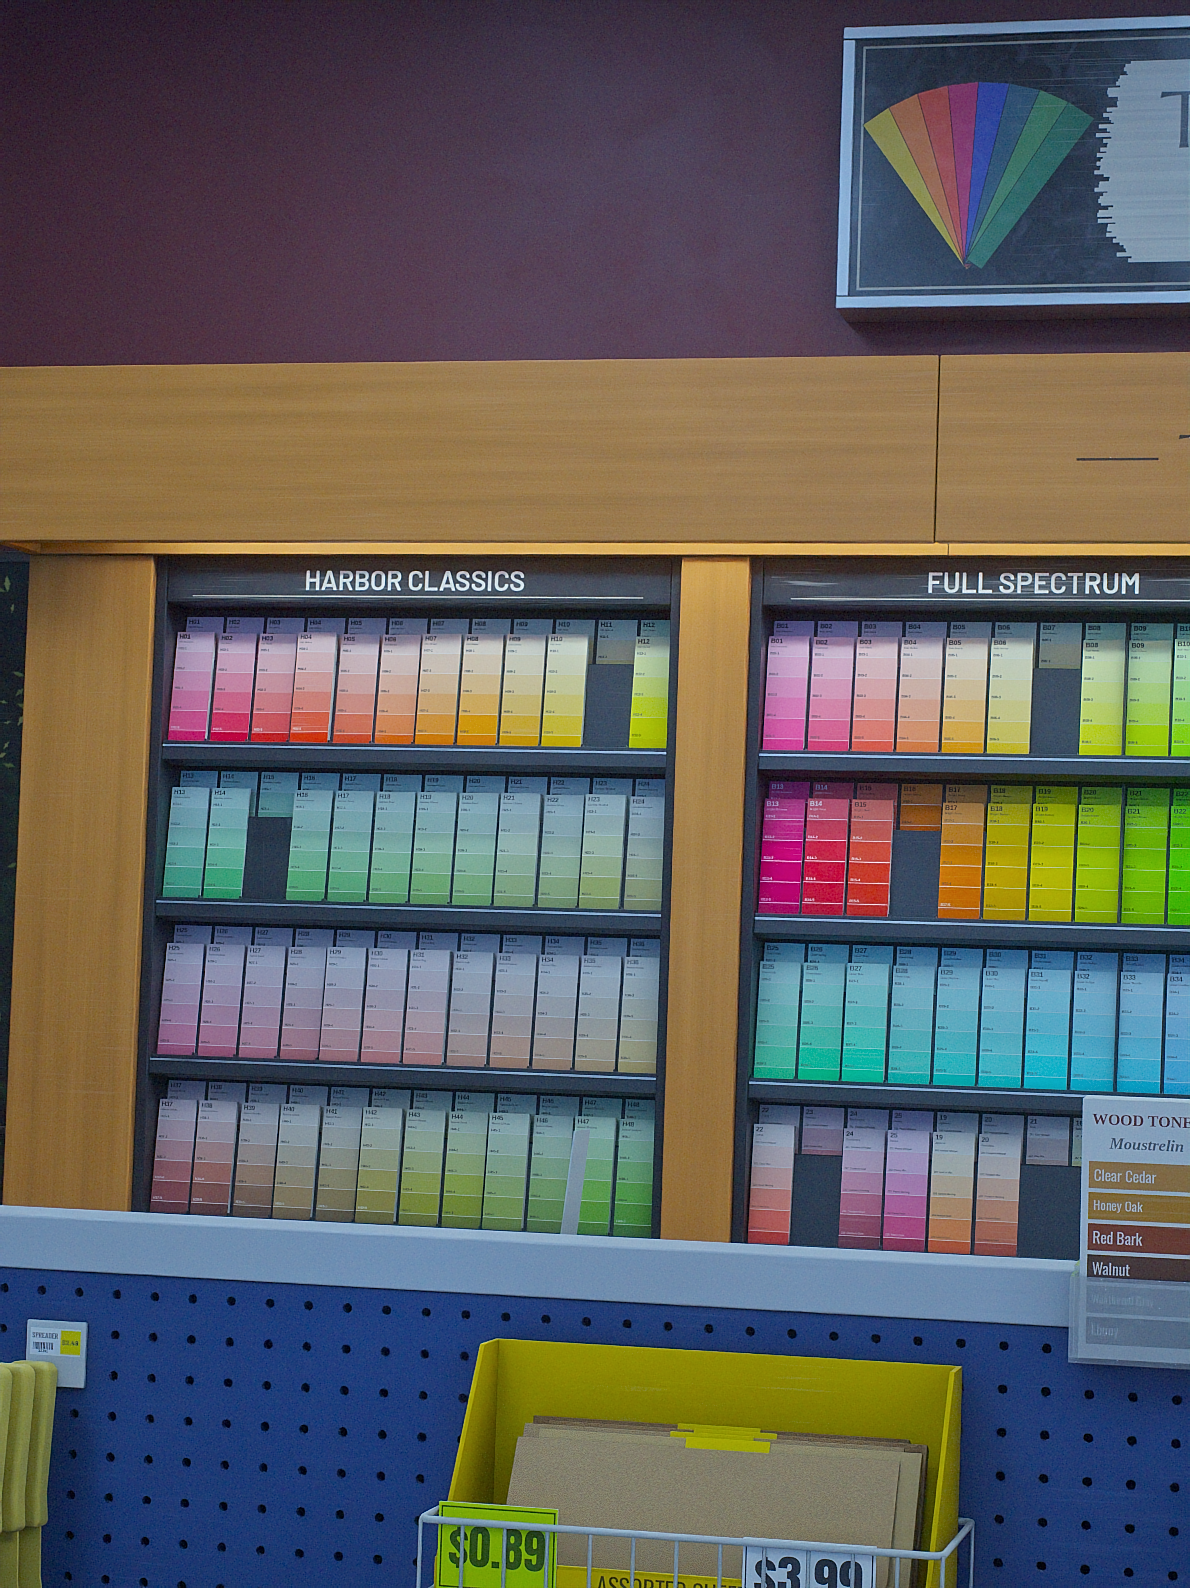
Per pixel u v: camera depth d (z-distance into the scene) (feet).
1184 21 13.565
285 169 14.767
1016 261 13.688
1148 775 13.061
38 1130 13.994
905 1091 13.216
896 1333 6.542
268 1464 6.828
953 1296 6.511
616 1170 13.574
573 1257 6.694
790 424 12.982
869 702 13.413
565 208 14.451
